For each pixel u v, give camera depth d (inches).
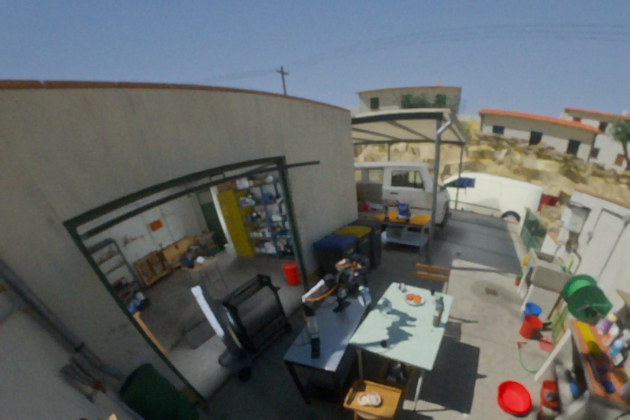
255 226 195.80
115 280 160.58
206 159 51.56
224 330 81.27
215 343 113.77
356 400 65.83
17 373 12.20
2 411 7.99
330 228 132.36
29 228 18.57
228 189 162.01
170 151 40.28
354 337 68.44
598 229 67.11
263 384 92.51
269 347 109.07
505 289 140.54
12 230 15.99
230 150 57.32
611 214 56.75
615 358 46.39
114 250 149.72
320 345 67.86
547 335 102.55
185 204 207.64
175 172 44.87
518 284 142.66
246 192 169.88
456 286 143.14
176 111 35.24
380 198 259.97
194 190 39.77
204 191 187.95
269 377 95.23
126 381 47.13
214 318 82.43
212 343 113.93
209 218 217.06
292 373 69.59
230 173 162.41
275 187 157.38
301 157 88.38
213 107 43.43
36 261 21.50
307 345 68.13
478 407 79.77
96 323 38.22
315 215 115.31
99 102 19.70
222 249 247.18
